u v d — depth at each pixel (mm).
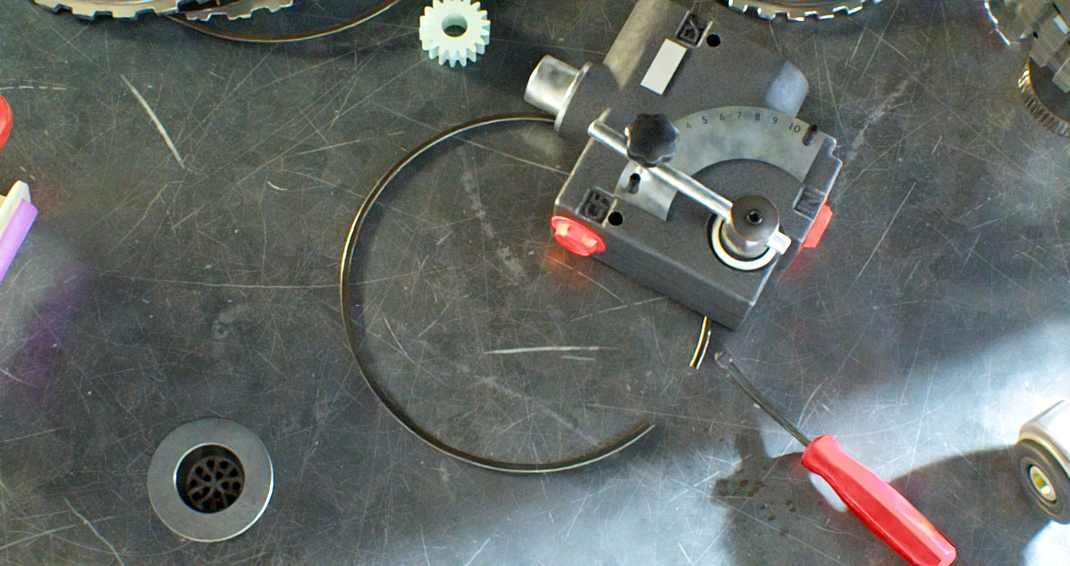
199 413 892
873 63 966
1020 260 934
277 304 911
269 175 933
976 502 893
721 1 974
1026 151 953
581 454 893
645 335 913
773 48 966
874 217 938
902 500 863
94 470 881
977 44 972
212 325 906
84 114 940
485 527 880
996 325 922
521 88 953
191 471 900
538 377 904
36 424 887
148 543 871
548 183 937
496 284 919
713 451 896
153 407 892
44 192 925
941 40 972
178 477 885
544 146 943
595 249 902
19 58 948
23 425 887
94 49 951
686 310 918
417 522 879
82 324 904
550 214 932
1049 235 939
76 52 950
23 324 903
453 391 901
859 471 871
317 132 941
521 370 905
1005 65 969
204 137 938
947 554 848
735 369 898
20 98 941
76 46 952
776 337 916
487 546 877
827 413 904
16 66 947
